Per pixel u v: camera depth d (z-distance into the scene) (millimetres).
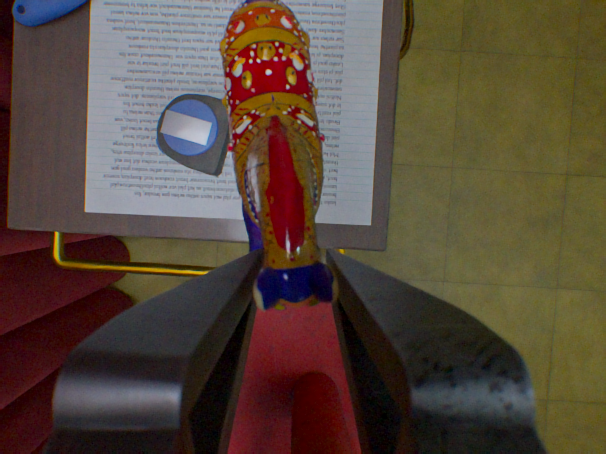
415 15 1170
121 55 465
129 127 468
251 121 146
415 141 1184
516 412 69
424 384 69
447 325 83
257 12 156
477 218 1193
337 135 468
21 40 464
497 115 1181
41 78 466
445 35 1173
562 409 1214
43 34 464
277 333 1193
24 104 467
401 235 1195
